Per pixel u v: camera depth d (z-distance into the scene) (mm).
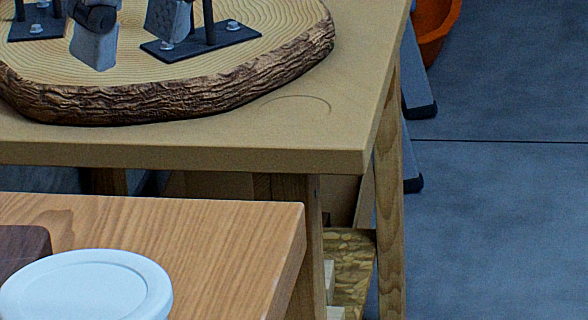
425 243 2718
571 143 3072
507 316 2461
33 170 2118
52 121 1422
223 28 1515
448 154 3063
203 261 920
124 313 688
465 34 3697
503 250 2673
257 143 1358
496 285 2559
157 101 1403
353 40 1586
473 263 2637
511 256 2650
